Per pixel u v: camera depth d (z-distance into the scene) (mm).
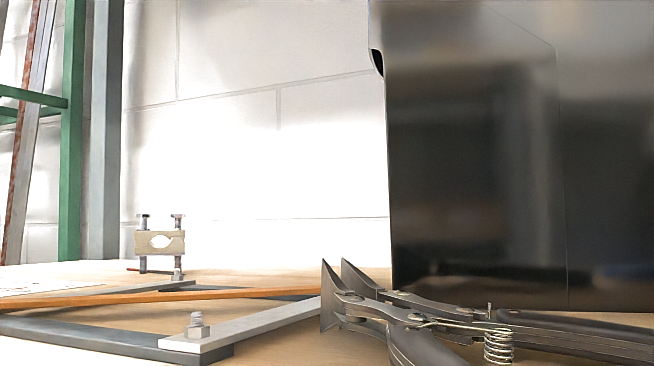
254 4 900
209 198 919
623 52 334
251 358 231
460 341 218
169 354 223
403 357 171
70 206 1024
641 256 323
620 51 335
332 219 805
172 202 958
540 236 341
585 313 325
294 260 832
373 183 778
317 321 318
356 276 278
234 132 902
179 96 966
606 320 300
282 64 865
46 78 1157
